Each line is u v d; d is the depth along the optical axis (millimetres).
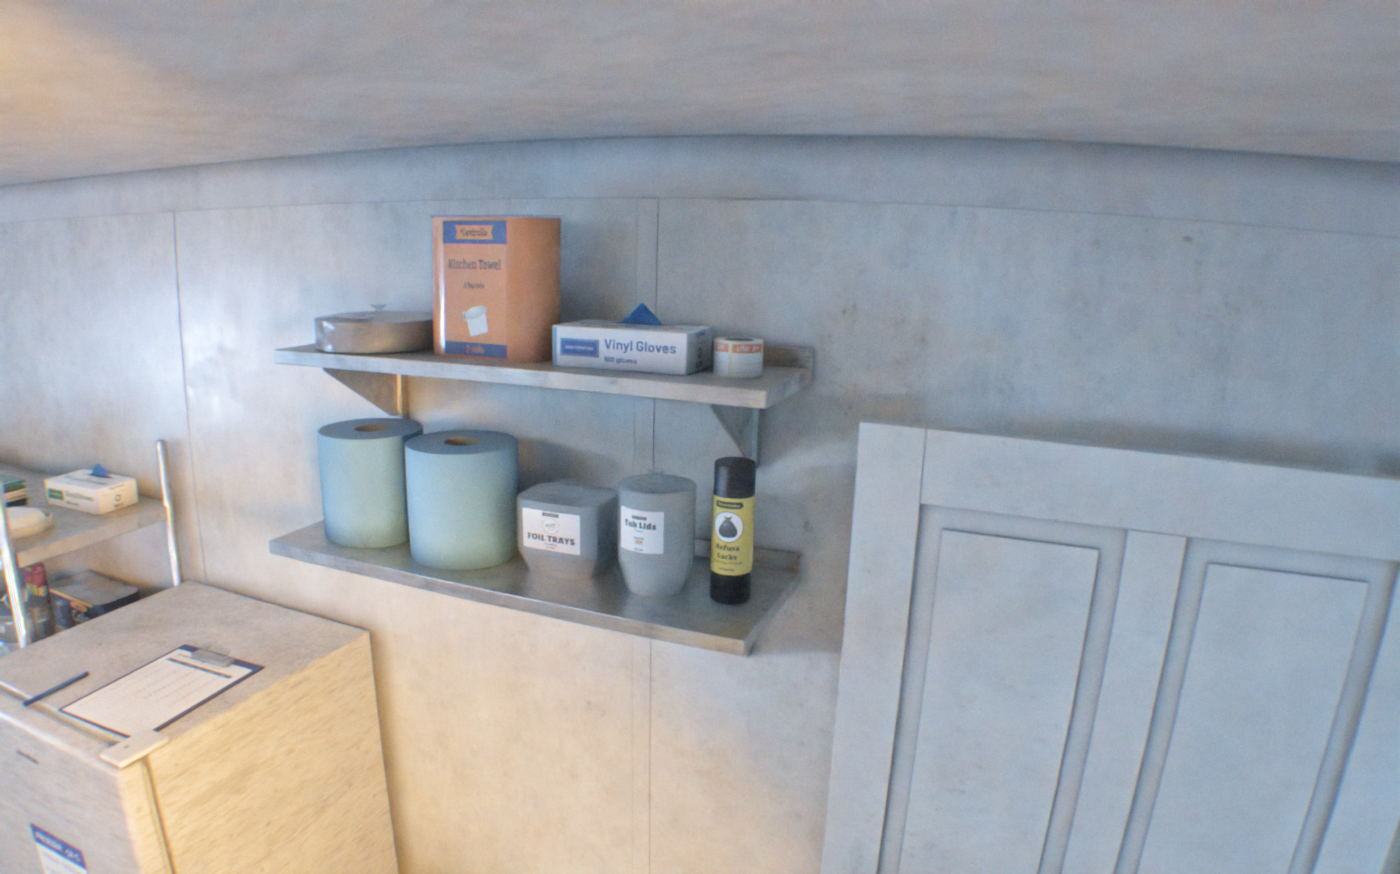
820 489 1452
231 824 1506
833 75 832
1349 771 1113
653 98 1016
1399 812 1096
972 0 537
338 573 1891
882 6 569
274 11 575
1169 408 1231
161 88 849
